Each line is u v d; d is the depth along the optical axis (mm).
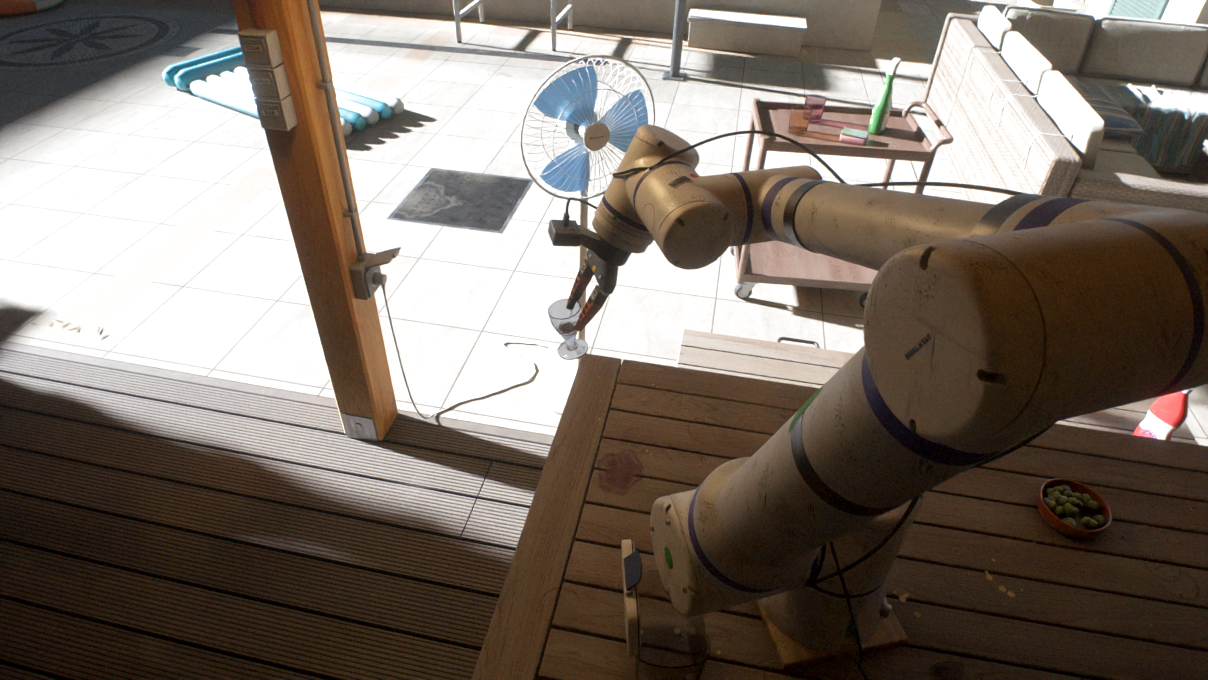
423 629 1883
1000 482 1353
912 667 1064
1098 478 1365
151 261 3218
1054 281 384
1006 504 1311
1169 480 1365
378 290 3085
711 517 837
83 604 1901
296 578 1989
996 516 1289
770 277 2990
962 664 1068
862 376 517
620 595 1148
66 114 4539
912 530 1262
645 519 1267
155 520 2124
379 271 2084
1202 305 401
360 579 1993
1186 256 409
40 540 2053
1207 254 412
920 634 1106
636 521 1263
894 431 494
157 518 2129
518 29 6207
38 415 2447
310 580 1986
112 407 2489
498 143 4313
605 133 1978
